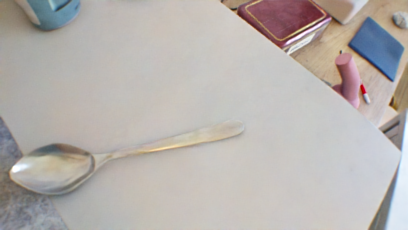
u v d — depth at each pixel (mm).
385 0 789
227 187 195
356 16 690
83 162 186
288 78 261
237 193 194
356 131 240
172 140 200
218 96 236
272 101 243
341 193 206
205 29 278
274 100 244
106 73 231
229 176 200
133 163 194
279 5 538
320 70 554
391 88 566
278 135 225
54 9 225
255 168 206
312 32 529
